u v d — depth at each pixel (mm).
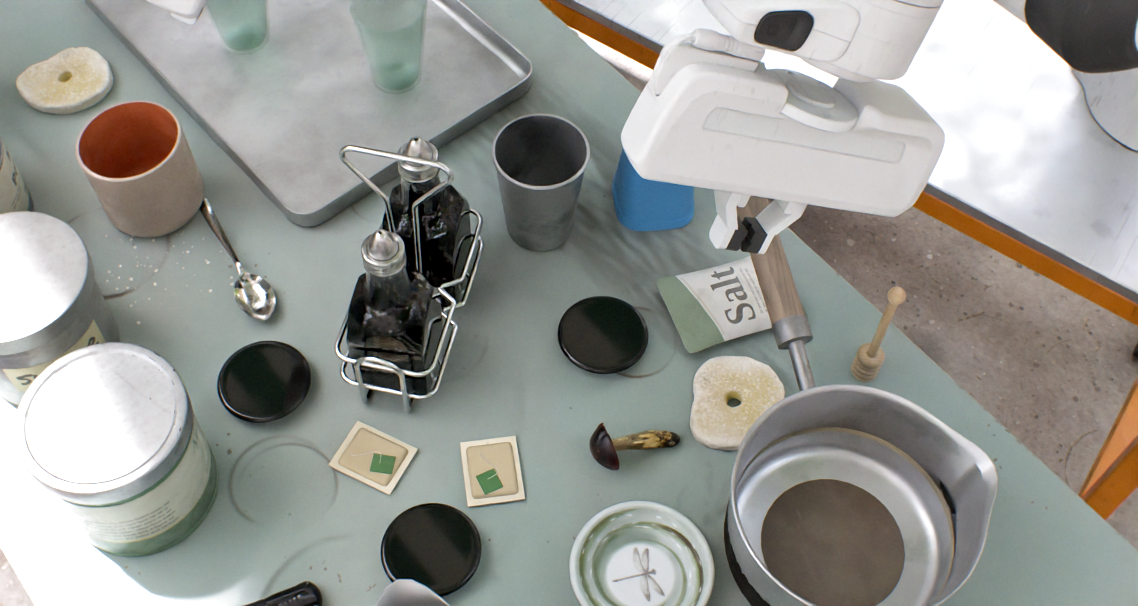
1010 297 1902
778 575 854
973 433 924
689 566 849
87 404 792
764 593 801
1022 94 1288
